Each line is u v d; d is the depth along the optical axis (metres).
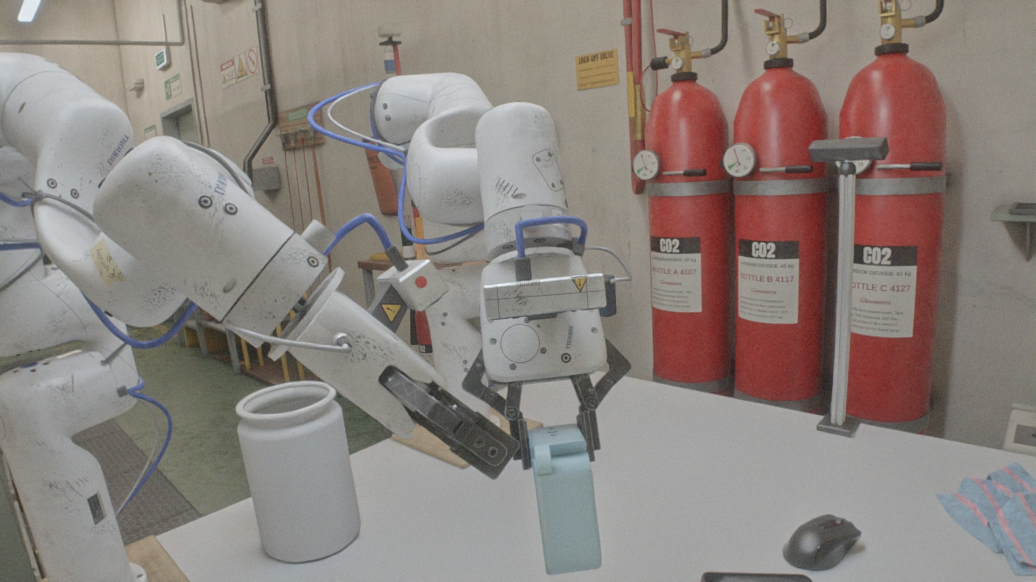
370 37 3.293
